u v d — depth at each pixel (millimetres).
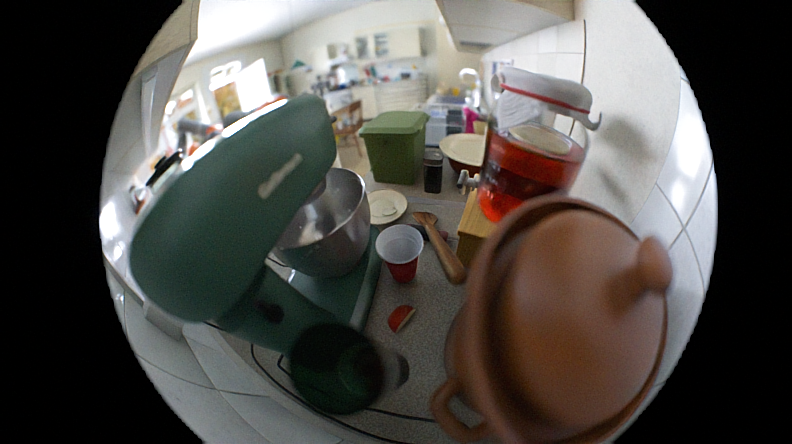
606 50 104
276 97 749
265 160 133
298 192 186
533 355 58
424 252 422
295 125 164
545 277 81
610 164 187
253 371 197
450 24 510
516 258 107
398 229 343
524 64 525
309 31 2930
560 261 82
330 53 3239
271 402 139
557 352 52
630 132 124
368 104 3781
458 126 708
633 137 119
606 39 87
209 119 2182
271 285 153
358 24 2809
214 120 2325
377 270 364
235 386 111
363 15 2625
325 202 403
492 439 120
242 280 112
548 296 73
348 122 2563
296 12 1806
